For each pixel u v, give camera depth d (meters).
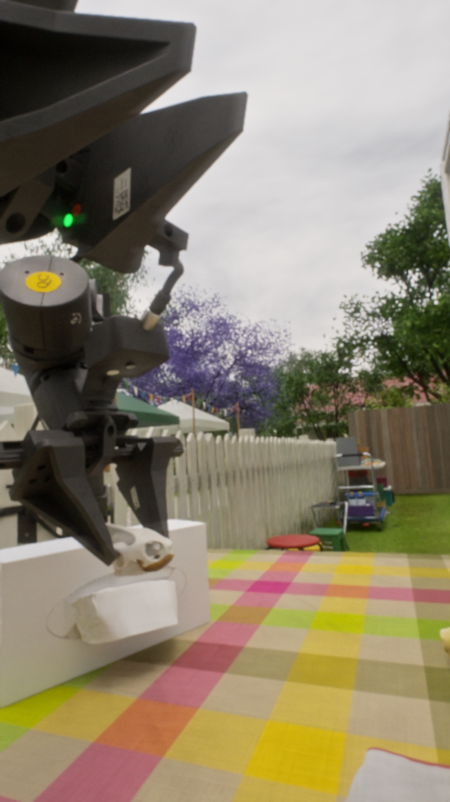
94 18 0.102
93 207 0.159
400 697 0.334
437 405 8.125
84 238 0.161
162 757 0.281
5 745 0.302
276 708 0.328
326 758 0.272
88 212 0.161
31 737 0.309
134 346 0.279
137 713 0.332
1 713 0.342
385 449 8.380
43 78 0.115
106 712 0.335
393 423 8.373
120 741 0.300
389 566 0.703
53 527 1.301
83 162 0.165
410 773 0.249
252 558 0.809
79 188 0.165
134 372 0.318
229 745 0.289
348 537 4.563
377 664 0.387
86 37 0.103
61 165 0.161
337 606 0.536
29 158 0.113
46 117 0.105
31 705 0.351
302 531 4.048
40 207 0.153
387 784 0.238
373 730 0.297
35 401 0.334
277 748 0.284
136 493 0.332
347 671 0.377
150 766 0.273
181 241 0.216
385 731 0.295
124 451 0.337
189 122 0.125
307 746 0.284
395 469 8.289
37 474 0.281
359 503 4.976
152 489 0.317
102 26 0.101
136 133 0.144
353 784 0.239
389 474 8.308
